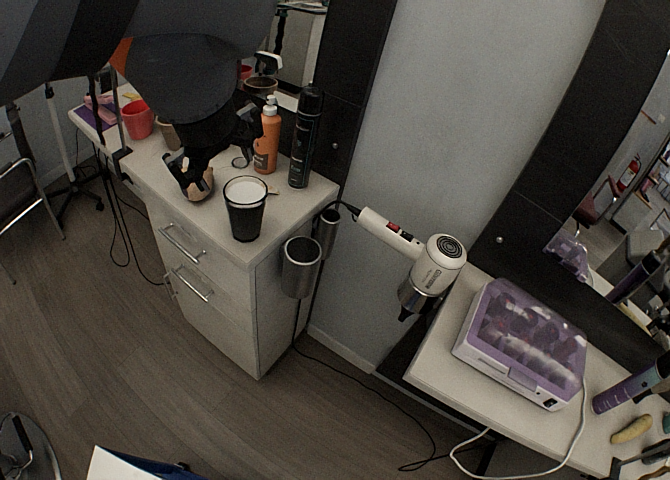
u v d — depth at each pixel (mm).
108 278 1357
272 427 1137
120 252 1473
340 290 1129
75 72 90
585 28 334
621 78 329
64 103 1434
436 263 600
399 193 767
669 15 193
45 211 1479
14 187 1012
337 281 1107
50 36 57
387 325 1105
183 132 303
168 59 176
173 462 924
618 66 321
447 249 610
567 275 599
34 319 1057
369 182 795
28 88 71
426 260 620
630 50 288
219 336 1075
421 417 1283
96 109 566
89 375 1023
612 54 316
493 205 648
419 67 557
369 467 1098
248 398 1195
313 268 677
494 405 506
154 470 620
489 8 412
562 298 635
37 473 584
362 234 914
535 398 503
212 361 1259
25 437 558
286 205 726
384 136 696
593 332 625
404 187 749
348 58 592
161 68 184
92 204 1623
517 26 406
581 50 364
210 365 1244
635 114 346
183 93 230
